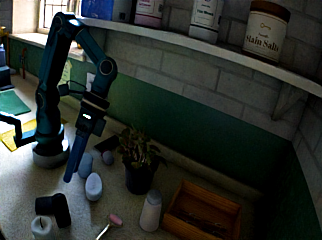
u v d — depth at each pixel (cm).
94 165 66.7
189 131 72.3
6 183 48.0
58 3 215.3
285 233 36.4
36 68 116.5
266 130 58.0
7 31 128.7
